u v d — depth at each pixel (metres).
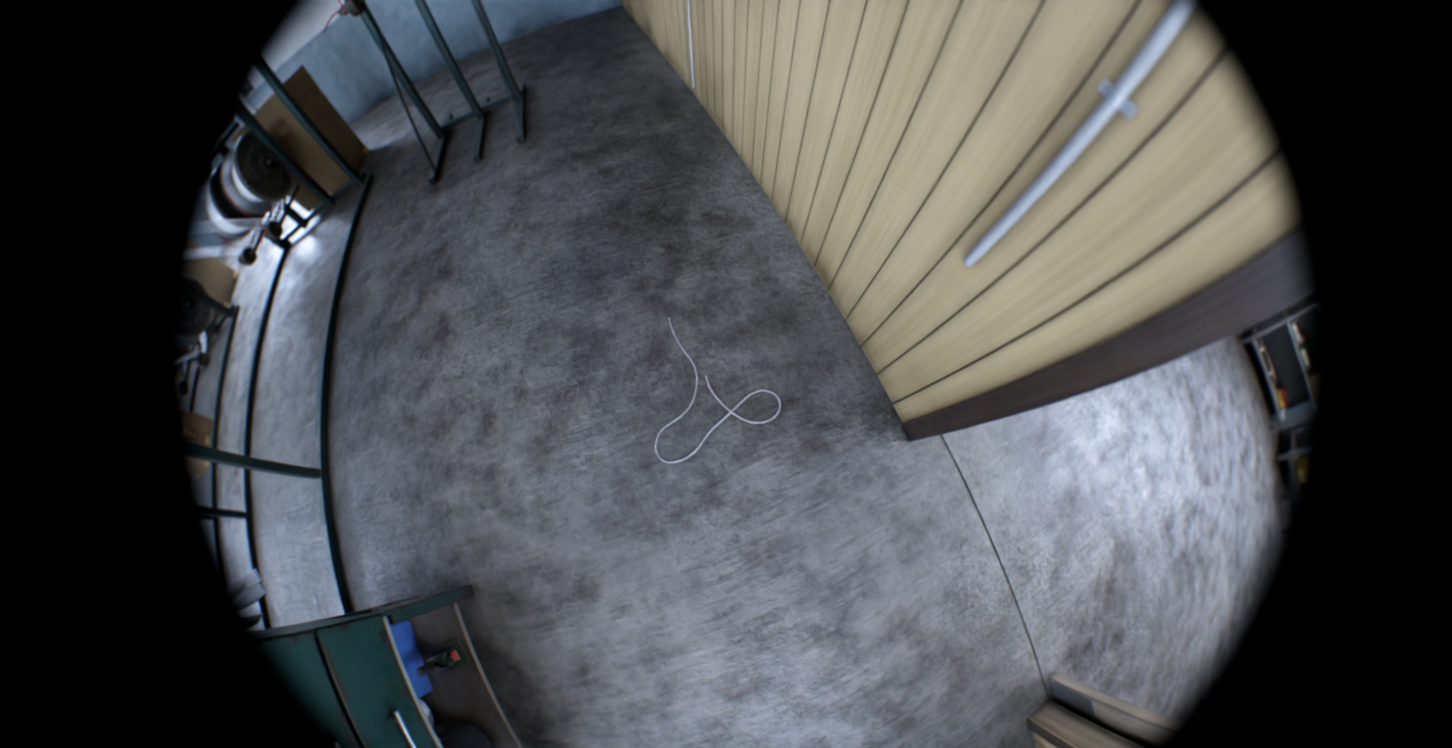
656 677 0.648
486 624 0.649
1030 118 0.305
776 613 0.729
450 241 1.095
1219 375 1.078
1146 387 1.010
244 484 0.573
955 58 0.352
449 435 0.833
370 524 0.694
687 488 0.836
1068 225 0.324
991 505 0.838
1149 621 0.635
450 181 1.230
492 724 0.473
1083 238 0.311
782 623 0.720
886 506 0.837
